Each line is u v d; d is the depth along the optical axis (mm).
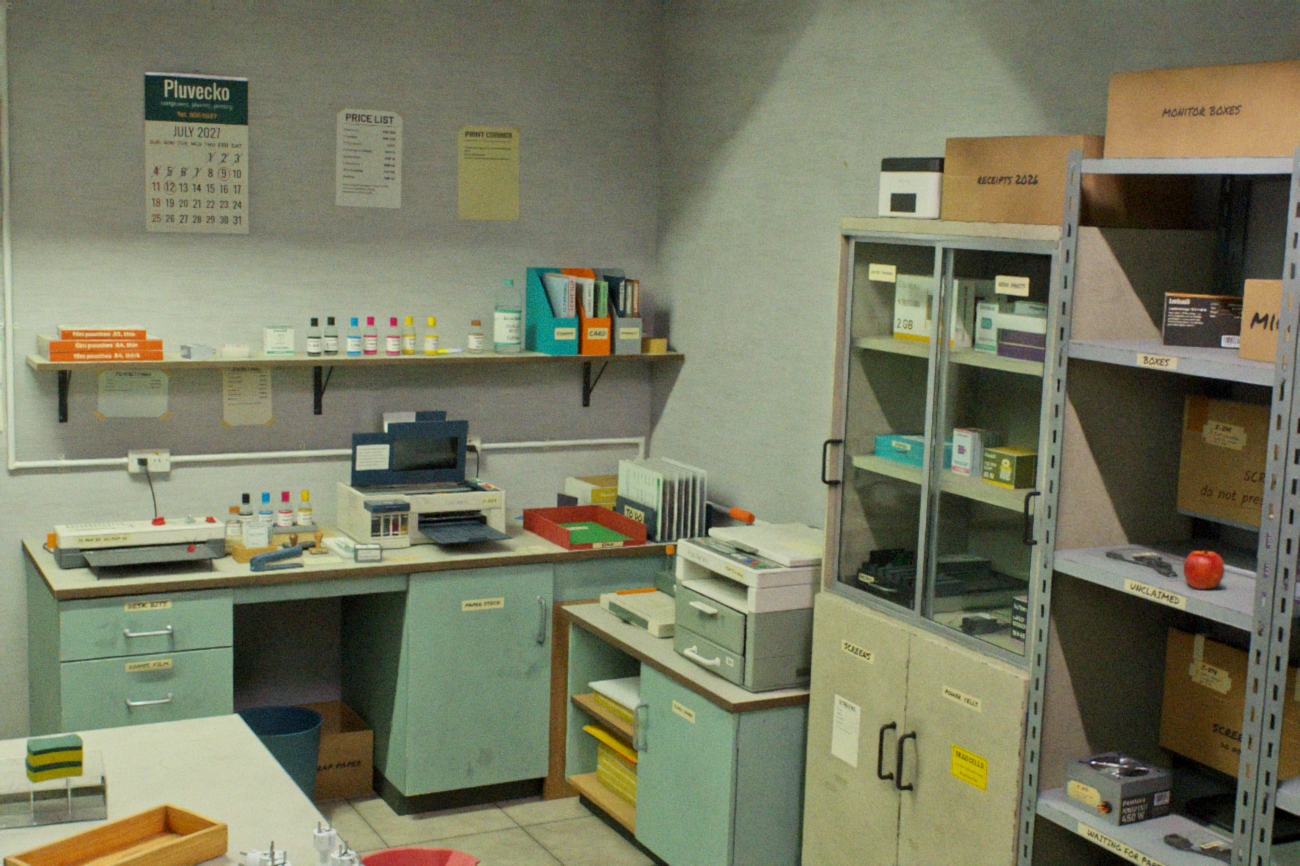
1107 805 3180
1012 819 3359
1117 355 3059
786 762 4114
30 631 4794
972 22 4099
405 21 5121
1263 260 3317
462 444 5139
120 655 4339
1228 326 3111
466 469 5430
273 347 4958
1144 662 3454
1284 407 2715
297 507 5184
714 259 5283
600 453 5651
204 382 4994
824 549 3972
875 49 4466
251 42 4914
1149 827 3171
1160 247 3309
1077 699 3381
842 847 3916
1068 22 3794
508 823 4827
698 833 4200
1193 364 2894
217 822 2663
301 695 5279
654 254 5637
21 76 4636
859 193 4557
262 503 5130
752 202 5063
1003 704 3371
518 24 5293
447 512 5022
